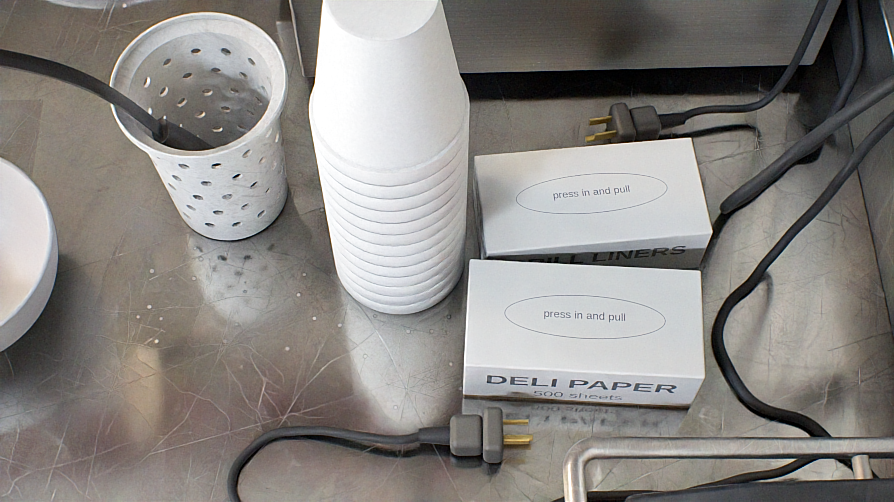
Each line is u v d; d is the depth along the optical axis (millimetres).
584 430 809
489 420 781
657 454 595
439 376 826
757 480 782
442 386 822
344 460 799
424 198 713
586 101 927
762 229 878
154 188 892
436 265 799
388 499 787
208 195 806
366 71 619
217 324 843
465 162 731
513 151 907
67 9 966
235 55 813
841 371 828
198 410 814
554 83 935
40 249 841
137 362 830
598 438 595
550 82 935
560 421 811
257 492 789
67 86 932
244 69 822
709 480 793
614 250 822
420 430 790
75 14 963
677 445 595
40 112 921
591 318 785
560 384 790
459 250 817
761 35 885
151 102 815
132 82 782
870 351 835
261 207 846
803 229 878
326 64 638
